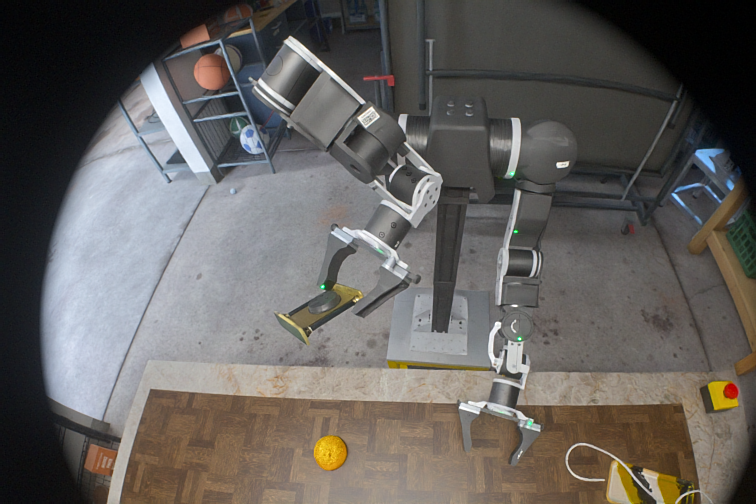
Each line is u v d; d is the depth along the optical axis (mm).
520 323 628
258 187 2336
